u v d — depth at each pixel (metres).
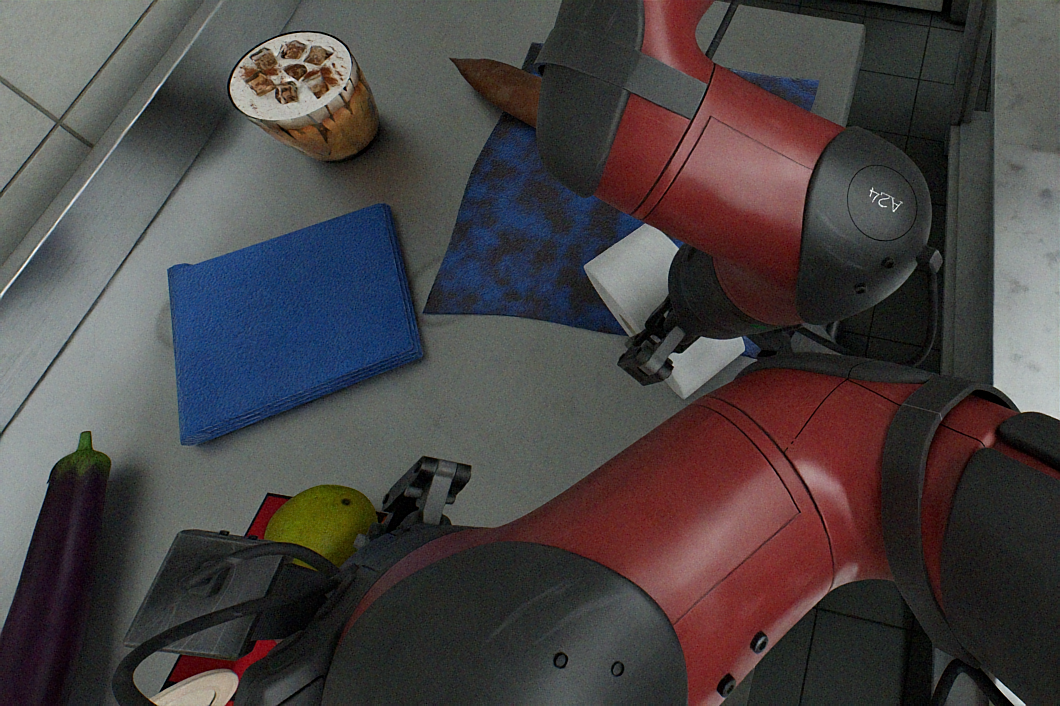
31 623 0.703
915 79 2.091
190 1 0.948
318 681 0.353
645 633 0.292
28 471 0.795
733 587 0.315
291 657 0.361
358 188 0.924
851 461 0.341
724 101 0.439
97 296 0.868
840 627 1.541
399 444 0.801
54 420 0.815
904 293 1.829
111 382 0.831
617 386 0.823
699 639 0.306
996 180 1.044
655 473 0.329
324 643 0.357
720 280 0.532
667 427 0.354
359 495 0.739
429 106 0.972
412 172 0.933
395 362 0.826
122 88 0.894
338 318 0.835
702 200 0.434
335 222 0.882
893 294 1.827
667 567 0.307
